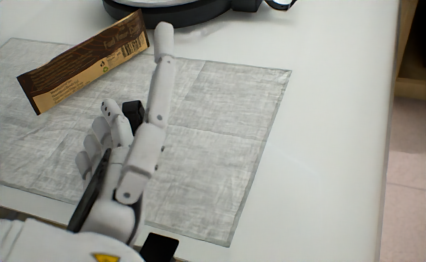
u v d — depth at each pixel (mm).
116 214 229
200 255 353
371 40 586
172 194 402
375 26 613
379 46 594
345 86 504
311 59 532
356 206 412
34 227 201
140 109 430
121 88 532
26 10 719
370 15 621
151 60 568
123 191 234
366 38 581
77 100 525
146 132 244
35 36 657
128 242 239
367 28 597
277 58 538
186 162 429
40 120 506
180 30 617
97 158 353
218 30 604
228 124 461
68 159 453
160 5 584
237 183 401
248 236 362
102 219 227
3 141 487
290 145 434
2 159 466
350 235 389
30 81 481
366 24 601
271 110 468
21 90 555
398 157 1345
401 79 1442
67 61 500
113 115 349
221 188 400
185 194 400
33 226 202
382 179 482
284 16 609
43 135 486
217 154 431
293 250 357
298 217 378
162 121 254
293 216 379
